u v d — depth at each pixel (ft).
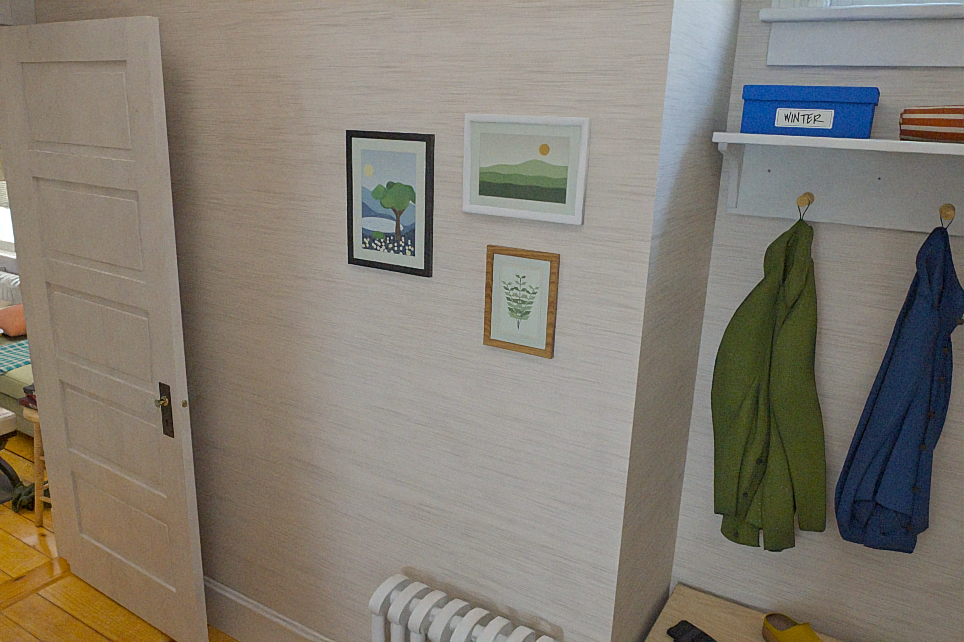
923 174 5.419
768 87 5.169
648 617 6.747
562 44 4.870
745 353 6.137
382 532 6.779
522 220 5.314
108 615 8.628
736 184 6.012
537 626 6.072
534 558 5.933
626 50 4.661
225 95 6.591
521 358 5.578
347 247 6.172
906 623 6.247
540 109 5.053
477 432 5.951
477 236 5.542
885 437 5.633
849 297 5.925
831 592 6.525
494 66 5.161
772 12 5.613
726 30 5.606
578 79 4.866
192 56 6.701
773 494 6.205
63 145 7.383
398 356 6.208
